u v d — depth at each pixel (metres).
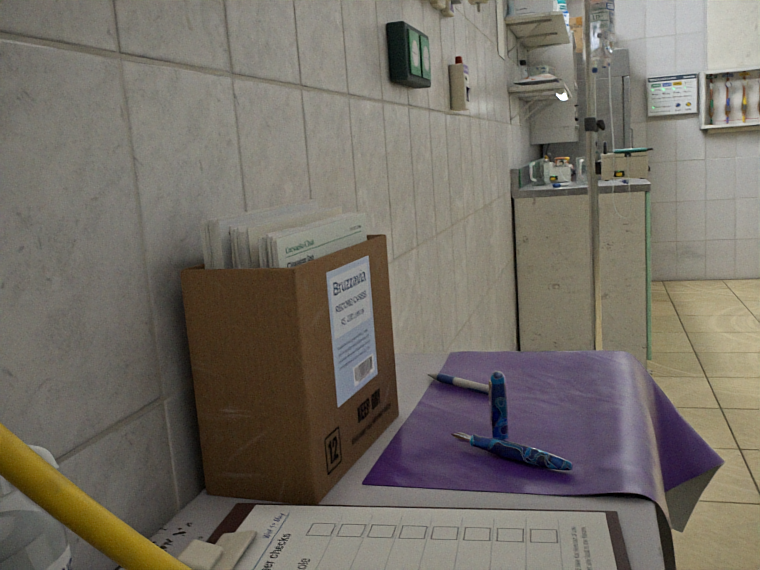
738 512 2.185
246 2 0.853
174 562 0.268
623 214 3.287
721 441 2.692
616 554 0.545
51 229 0.541
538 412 0.853
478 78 2.532
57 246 0.547
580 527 0.580
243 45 0.843
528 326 3.497
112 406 0.604
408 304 1.543
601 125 2.396
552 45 4.163
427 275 1.721
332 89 1.126
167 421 0.682
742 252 5.530
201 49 0.753
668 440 1.023
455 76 2.017
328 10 1.116
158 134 0.676
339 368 0.713
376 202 1.336
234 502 0.684
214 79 0.777
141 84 0.652
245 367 0.662
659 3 5.373
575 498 0.643
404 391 0.967
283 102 0.948
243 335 0.656
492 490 0.668
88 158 0.582
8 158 0.503
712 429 2.806
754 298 4.904
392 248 1.439
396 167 1.474
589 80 2.374
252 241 0.657
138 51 0.649
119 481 0.611
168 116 0.692
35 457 0.252
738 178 5.444
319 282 0.674
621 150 2.858
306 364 0.647
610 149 5.061
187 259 0.719
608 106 5.014
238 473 0.686
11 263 0.504
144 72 0.657
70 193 0.561
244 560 0.569
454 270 2.040
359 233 0.813
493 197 2.831
